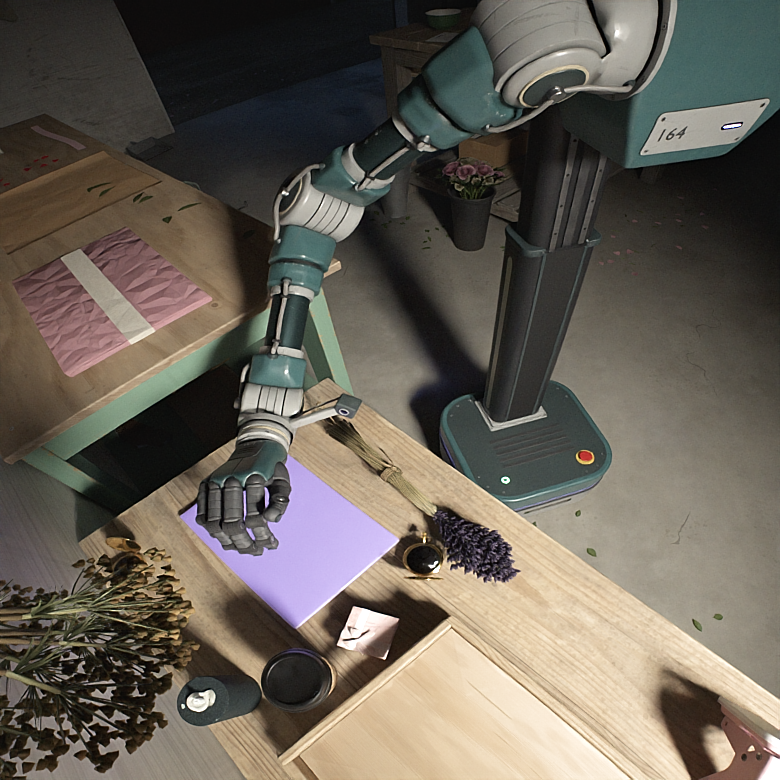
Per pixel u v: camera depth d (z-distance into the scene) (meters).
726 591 1.211
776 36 0.390
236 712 0.435
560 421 1.334
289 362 0.603
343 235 0.644
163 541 0.616
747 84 0.424
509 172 2.330
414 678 0.488
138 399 0.769
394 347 1.868
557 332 1.009
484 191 2.034
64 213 1.060
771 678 1.072
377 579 0.568
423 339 1.882
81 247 0.950
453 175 1.870
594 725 0.448
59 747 0.207
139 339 0.747
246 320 0.777
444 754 0.439
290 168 2.898
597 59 0.368
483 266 2.133
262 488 0.458
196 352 0.790
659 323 1.847
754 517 1.331
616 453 1.513
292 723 0.472
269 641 0.529
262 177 2.854
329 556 0.581
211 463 0.687
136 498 0.981
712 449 1.487
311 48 4.837
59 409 0.673
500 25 0.360
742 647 1.121
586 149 0.625
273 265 0.622
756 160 2.642
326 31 5.316
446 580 0.561
